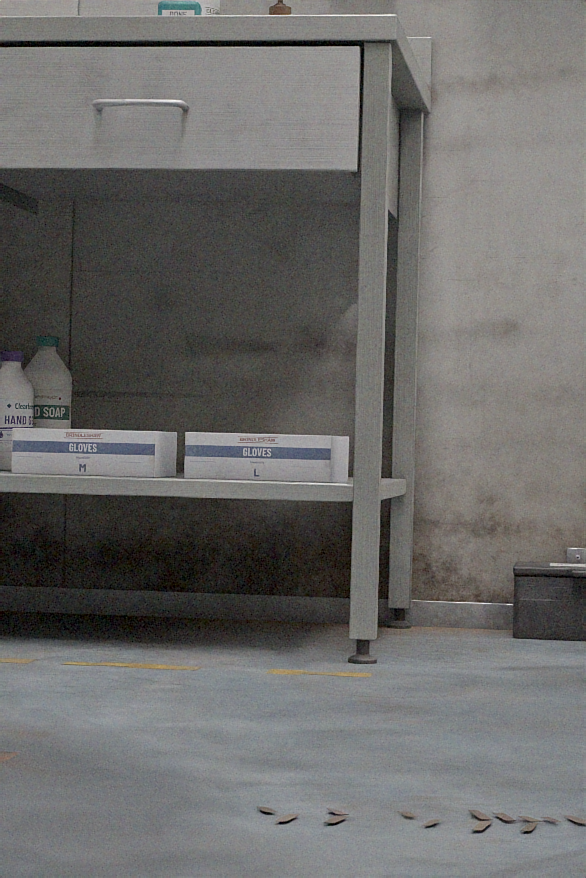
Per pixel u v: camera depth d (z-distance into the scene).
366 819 1.618
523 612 3.195
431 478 3.367
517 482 3.347
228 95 2.794
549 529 3.339
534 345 3.344
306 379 3.397
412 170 3.319
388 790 1.757
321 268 3.395
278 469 2.834
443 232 3.367
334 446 2.837
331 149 2.774
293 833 1.552
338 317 3.390
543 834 1.574
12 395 3.074
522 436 3.346
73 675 2.549
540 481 3.342
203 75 2.799
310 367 3.396
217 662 2.742
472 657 2.894
